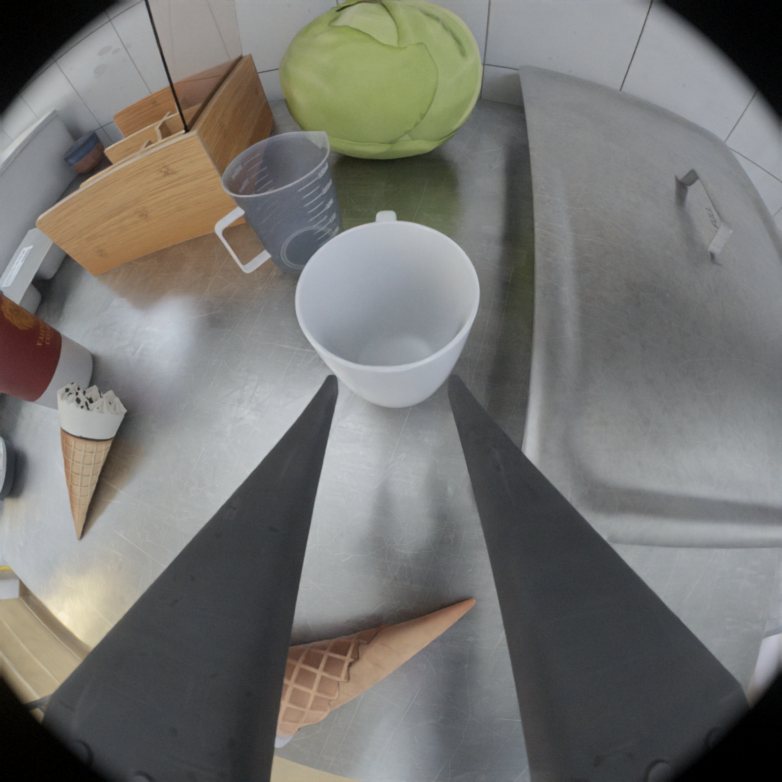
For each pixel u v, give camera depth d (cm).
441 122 22.5
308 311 14.3
